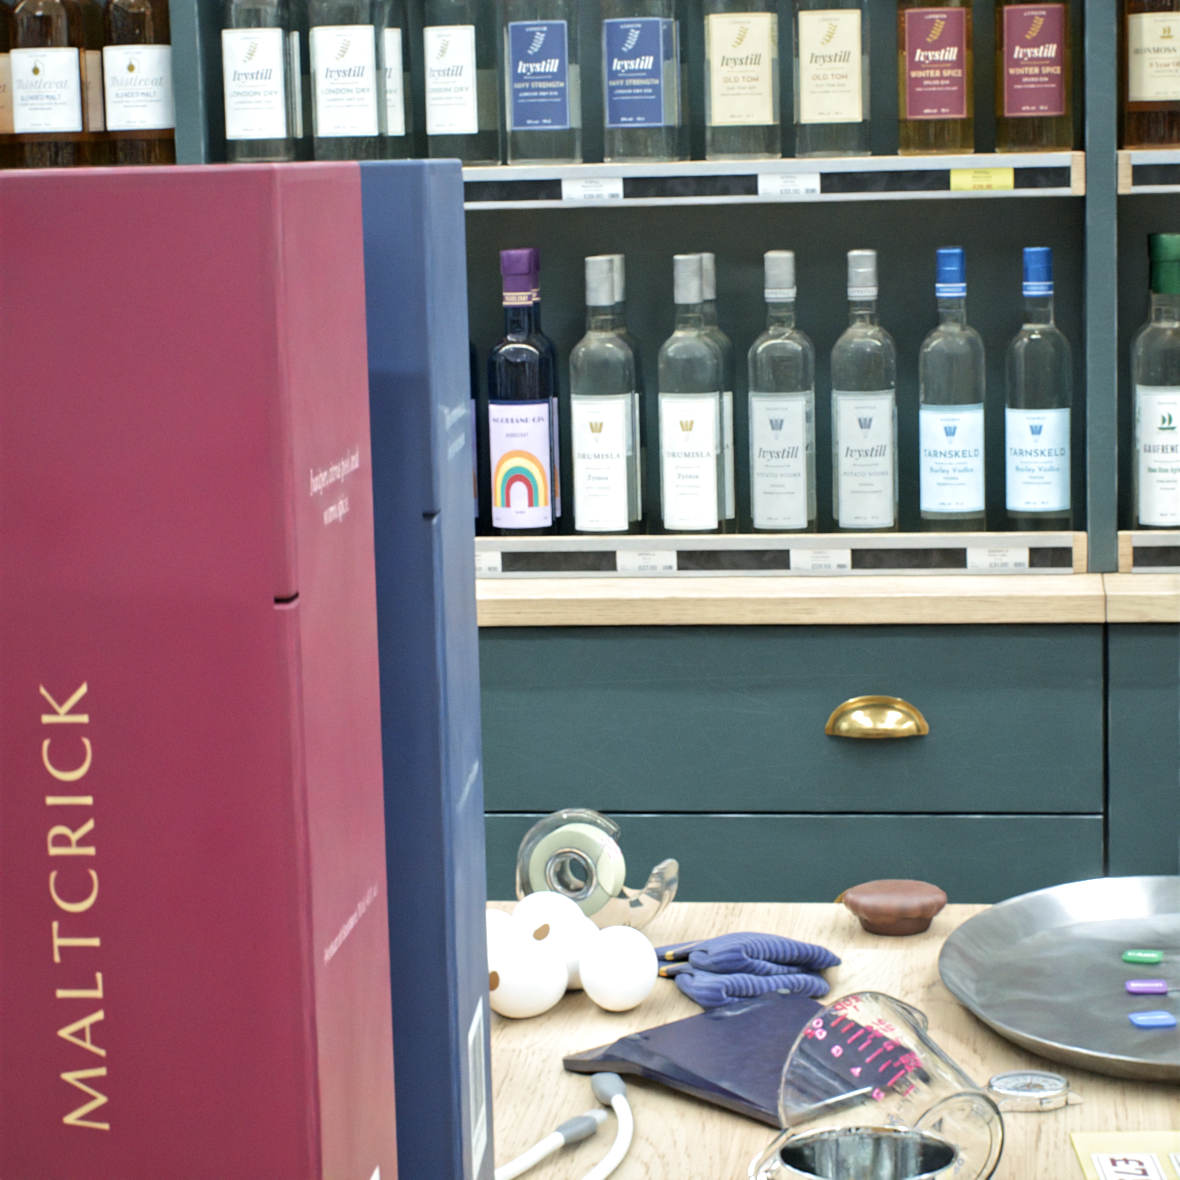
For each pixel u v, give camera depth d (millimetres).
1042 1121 1497
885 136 3417
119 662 641
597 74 3449
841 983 1754
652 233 3467
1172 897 1886
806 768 3128
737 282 3463
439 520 789
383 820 737
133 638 640
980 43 3389
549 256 3487
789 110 3427
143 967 650
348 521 696
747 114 3167
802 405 3220
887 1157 1338
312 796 651
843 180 3155
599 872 1863
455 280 833
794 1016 1613
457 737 814
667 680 3134
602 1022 1688
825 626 3104
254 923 646
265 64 3225
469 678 851
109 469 635
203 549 636
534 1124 1513
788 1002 1632
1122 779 3087
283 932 646
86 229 628
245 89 3228
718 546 3218
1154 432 3169
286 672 639
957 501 3203
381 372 775
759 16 3157
